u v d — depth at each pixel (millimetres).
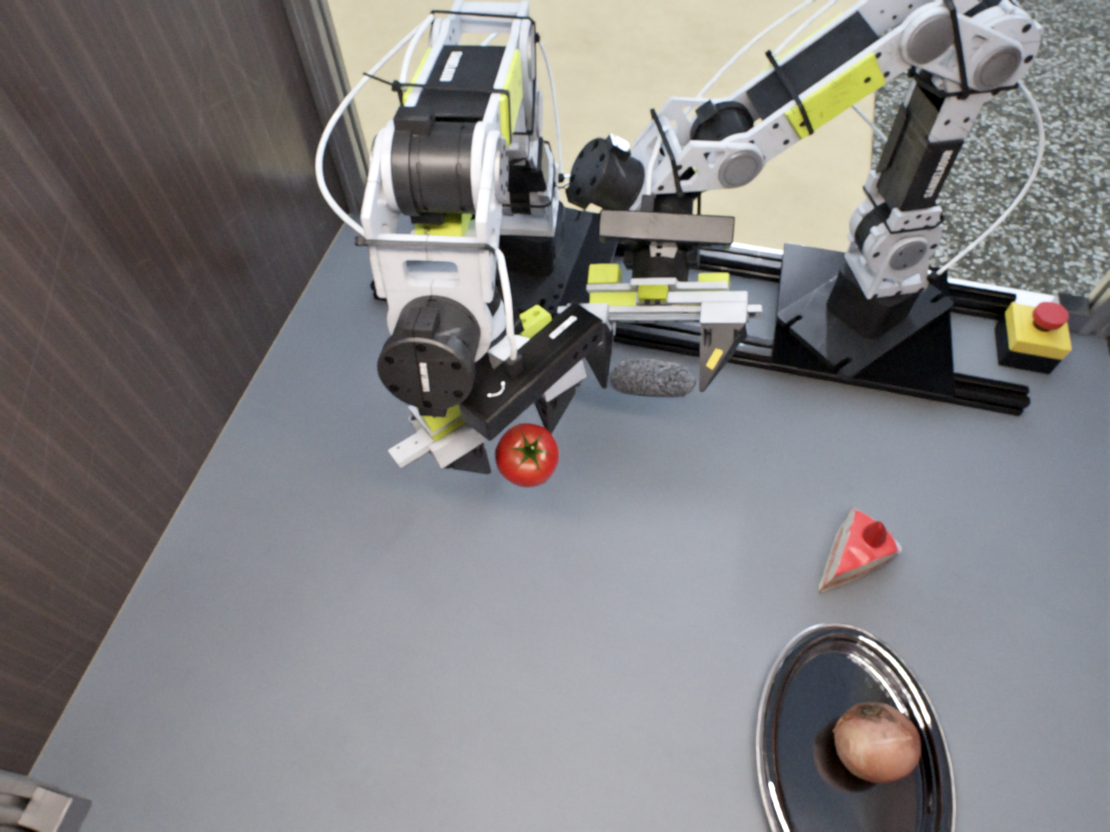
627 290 729
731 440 904
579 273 1014
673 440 906
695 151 654
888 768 640
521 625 784
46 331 636
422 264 501
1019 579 798
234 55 805
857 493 861
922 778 689
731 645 767
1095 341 977
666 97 2616
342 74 965
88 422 705
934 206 807
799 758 704
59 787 702
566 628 781
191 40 735
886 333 932
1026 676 741
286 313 1023
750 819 677
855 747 655
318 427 928
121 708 743
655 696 741
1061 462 877
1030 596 787
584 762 708
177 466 853
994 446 891
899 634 769
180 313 806
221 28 775
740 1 2977
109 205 677
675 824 677
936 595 791
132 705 745
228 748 721
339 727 730
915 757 646
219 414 915
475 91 499
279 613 796
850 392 940
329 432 923
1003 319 966
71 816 667
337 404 947
